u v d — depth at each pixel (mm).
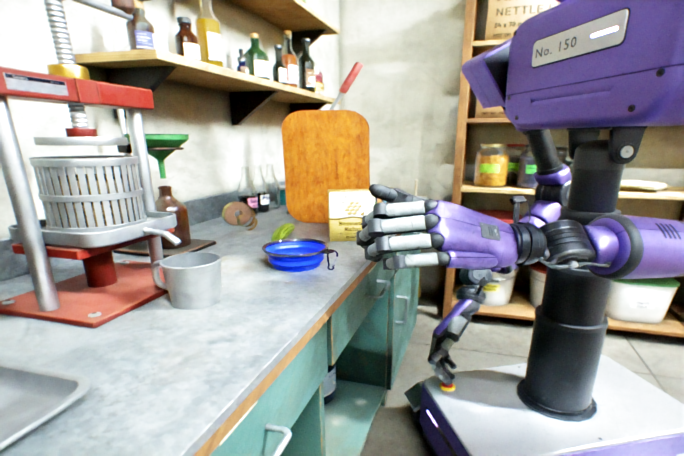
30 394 400
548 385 1072
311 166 1184
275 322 568
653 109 696
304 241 872
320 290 690
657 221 700
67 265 818
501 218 2029
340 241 1021
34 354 481
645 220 696
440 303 2412
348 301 833
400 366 1737
